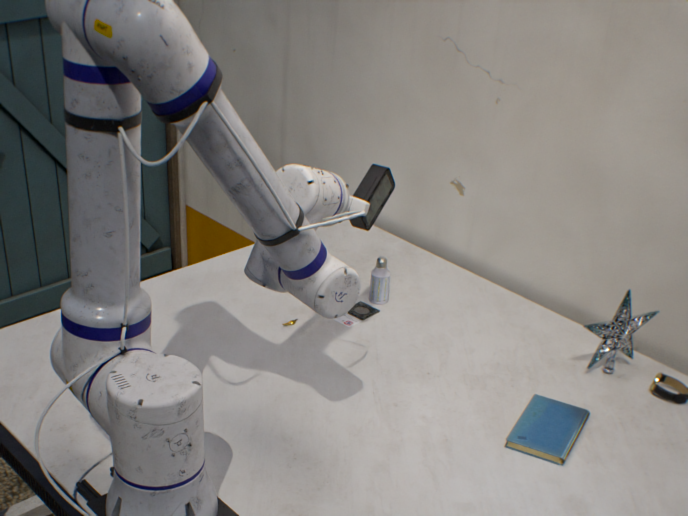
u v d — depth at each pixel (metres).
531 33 2.206
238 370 2.146
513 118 2.327
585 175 2.227
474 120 2.421
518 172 2.372
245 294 2.441
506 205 2.438
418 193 2.661
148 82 1.318
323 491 1.805
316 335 2.278
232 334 2.276
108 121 1.437
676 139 2.025
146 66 1.294
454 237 2.615
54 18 1.416
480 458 1.895
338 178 1.827
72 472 1.840
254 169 1.478
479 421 1.999
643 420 2.011
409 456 1.897
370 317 2.353
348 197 1.850
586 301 2.350
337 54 2.715
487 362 2.190
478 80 2.368
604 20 2.056
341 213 1.846
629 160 2.127
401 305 2.406
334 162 2.886
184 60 1.307
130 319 1.616
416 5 2.436
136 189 1.534
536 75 2.235
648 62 2.013
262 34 2.935
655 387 2.069
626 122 2.100
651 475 1.860
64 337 1.658
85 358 1.641
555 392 2.093
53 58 3.052
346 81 2.726
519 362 2.192
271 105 3.021
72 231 1.560
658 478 1.852
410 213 2.713
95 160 1.471
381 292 2.387
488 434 1.962
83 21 1.331
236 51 3.062
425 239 2.703
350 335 2.280
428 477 1.844
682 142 2.017
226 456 1.888
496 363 2.187
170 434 1.532
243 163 1.461
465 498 1.794
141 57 1.283
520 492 1.811
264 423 1.981
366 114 2.710
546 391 2.096
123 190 1.480
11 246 3.261
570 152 2.237
